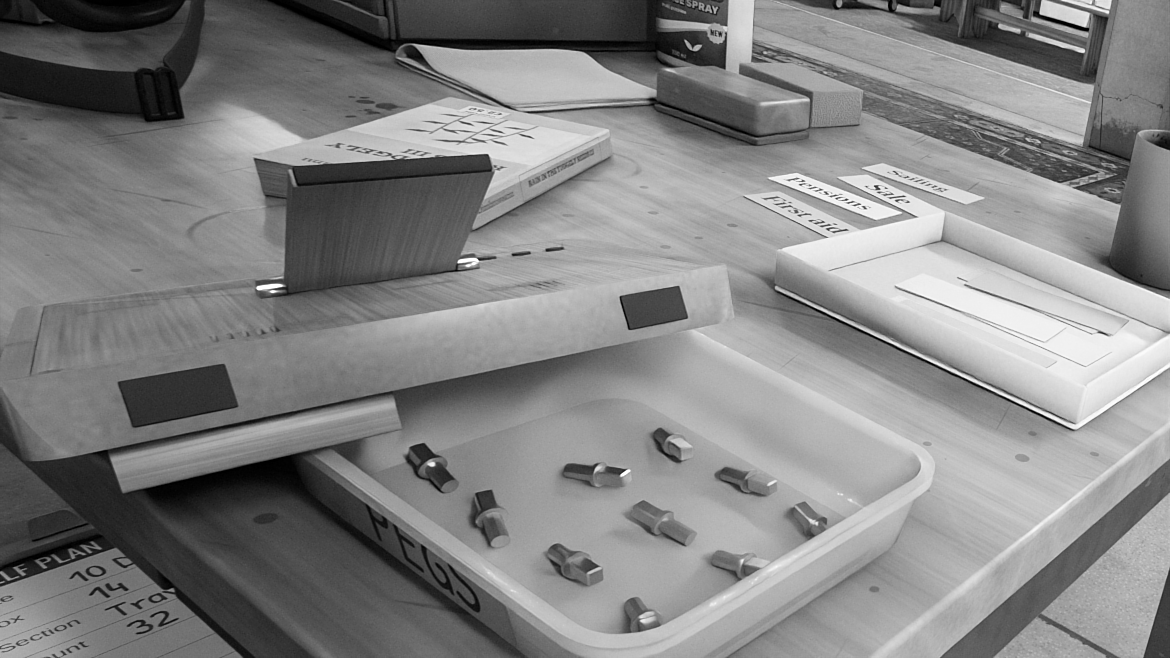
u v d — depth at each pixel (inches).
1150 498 24.77
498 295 12.10
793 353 18.28
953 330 18.57
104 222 17.09
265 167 19.20
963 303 21.71
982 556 13.93
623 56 37.19
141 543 11.77
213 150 20.91
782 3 261.43
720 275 13.63
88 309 12.56
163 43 26.65
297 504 11.89
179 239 17.13
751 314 19.39
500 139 23.30
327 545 11.39
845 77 189.67
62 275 15.30
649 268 13.71
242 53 27.37
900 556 13.52
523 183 21.80
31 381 8.94
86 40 25.50
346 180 10.72
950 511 14.76
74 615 34.46
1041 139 177.45
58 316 12.14
